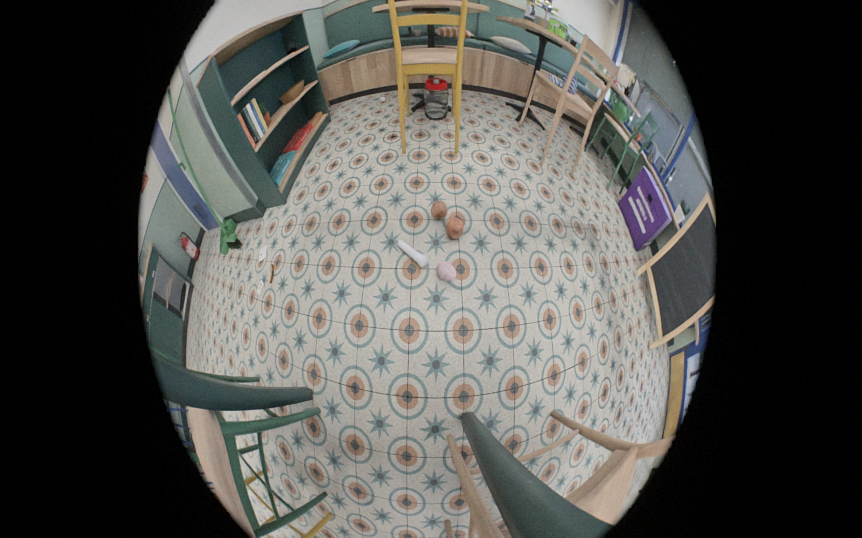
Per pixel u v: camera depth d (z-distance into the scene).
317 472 0.311
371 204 0.818
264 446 0.284
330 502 0.246
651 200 0.430
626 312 0.502
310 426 0.404
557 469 0.277
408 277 0.665
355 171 0.932
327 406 0.453
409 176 0.888
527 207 0.798
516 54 1.016
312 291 0.640
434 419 0.454
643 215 0.544
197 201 0.500
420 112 1.210
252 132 0.504
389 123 1.151
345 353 0.544
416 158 0.951
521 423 0.416
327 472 0.322
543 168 0.940
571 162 1.010
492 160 0.944
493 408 0.456
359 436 0.417
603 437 0.123
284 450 0.317
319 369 0.511
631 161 0.821
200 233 0.811
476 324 0.585
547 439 0.362
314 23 0.770
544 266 0.663
